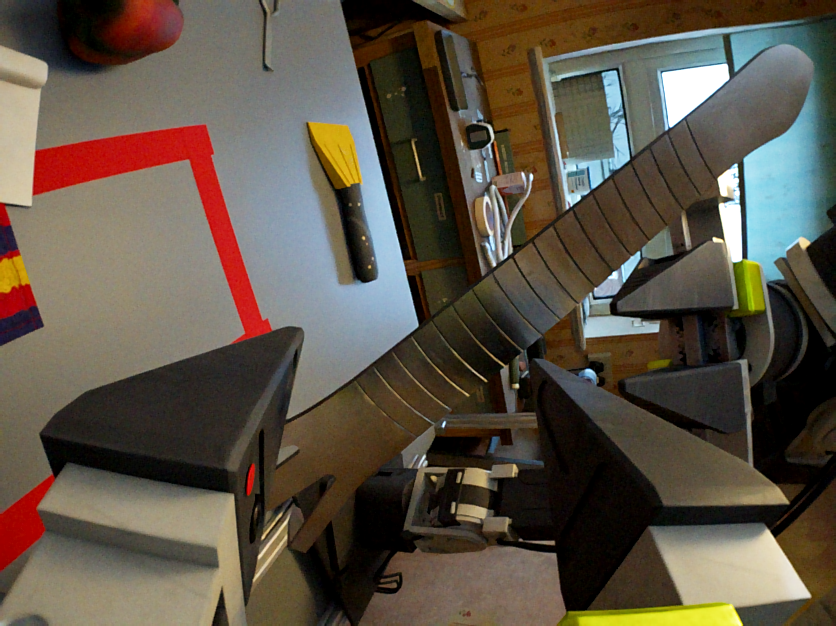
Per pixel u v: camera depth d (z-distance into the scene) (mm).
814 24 1183
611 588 67
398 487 515
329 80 616
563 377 108
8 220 247
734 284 183
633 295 156
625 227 99
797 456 282
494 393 1397
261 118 484
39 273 268
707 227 209
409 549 509
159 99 362
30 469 249
